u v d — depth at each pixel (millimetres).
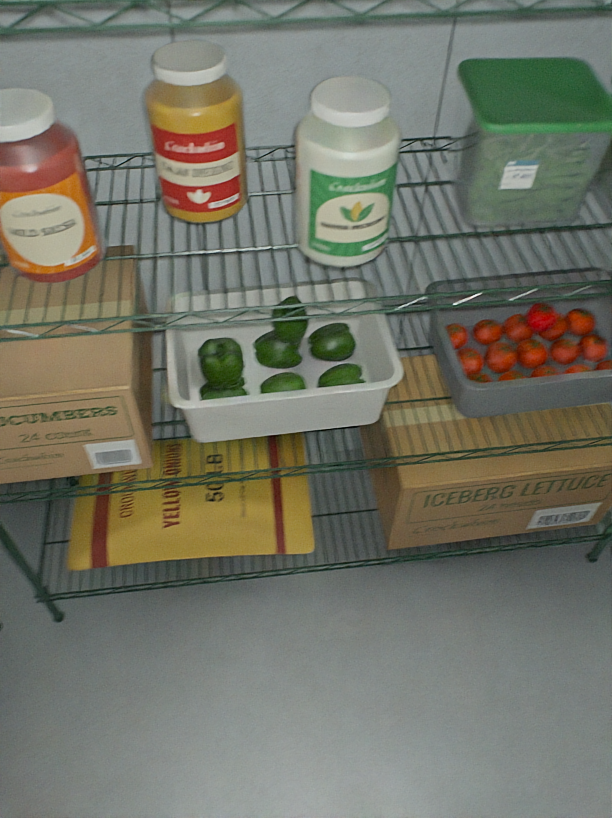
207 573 1895
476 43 1219
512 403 1425
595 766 1599
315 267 1572
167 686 1702
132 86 1204
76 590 1859
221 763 1593
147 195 1375
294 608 1834
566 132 1010
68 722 1646
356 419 1416
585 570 1914
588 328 1571
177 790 1557
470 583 1885
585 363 1554
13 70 1159
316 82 1239
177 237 1462
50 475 1335
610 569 1917
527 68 1119
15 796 1546
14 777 1570
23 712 1658
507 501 1646
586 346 1530
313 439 2097
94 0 677
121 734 1630
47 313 1282
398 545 1748
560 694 1701
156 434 1982
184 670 1727
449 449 1598
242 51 1181
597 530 1995
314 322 1567
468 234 1150
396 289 1656
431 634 1793
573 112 1029
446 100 1296
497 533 1775
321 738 1630
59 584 1869
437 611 1833
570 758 1609
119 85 1200
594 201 1524
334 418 1400
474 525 1721
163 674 1720
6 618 1807
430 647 1770
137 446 1302
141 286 1475
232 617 1816
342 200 978
